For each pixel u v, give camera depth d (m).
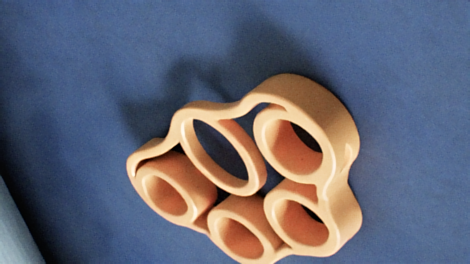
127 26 0.294
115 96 0.328
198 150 0.301
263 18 0.247
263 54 0.257
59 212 0.435
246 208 0.299
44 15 0.326
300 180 0.261
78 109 0.354
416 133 0.235
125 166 0.357
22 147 0.416
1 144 0.431
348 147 0.249
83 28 0.314
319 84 0.248
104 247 0.425
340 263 0.298
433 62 0.216
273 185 0.296
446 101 0.221
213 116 0.277
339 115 0.245
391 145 0.245
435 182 0.242
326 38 0.236
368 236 0.278
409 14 0.212
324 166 0.250
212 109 0.276
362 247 0.284
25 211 0.466
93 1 0.299
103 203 0.394
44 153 0.403
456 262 0.257
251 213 0.298
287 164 0.264
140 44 0.296
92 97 0.340
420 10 0.209
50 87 0.358
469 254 0.251
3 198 0.408
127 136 0.341
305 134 0.267
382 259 0.281
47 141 0.393
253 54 0.260
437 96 0.222
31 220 0.469
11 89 0.384
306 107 0.242
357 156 0.258
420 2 0.207
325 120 0.242
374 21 0.221
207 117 0.280
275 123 0.262
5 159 0.440
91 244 0.433
